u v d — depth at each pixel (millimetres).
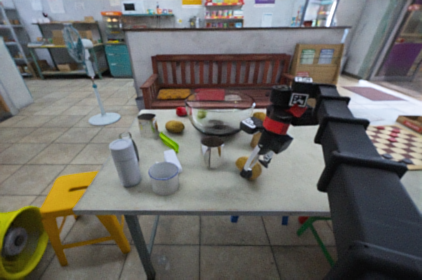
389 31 3921
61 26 4699
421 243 119
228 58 2567
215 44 2547
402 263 101
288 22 4600
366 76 4454
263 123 508
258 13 4507
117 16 4231
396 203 145
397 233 124
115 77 4847
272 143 502
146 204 605
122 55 4501
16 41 4523
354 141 223
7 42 4575
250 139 935
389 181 164
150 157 816
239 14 4295
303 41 2516
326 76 2610
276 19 4569
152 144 904
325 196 627
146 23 4644
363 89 3887
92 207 596
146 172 734
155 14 4246
